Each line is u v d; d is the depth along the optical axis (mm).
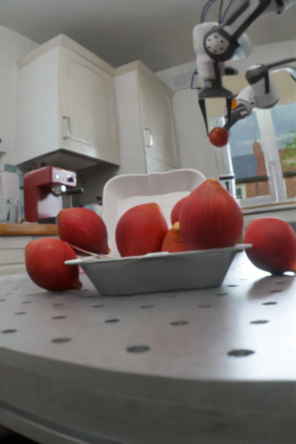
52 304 312
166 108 2530
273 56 2220
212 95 924
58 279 398
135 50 2343
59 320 230
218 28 697
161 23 1986
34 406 166
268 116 2352
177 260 329
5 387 164
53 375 141
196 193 327
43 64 1760
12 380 159
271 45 2218
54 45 1708
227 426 102
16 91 1871
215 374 107
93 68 1990
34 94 1786
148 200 618
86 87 1906
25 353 150
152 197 621
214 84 893
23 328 205
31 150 1780
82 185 2362
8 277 825
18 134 1845
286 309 189
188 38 2198
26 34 1896
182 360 126
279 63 1040
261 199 2410
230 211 312
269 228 365
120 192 628
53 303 318
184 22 1979
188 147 2615
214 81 888
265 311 194
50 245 402
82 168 2326
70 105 1758
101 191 2278
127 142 2174
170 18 1926
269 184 2376
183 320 200
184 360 126
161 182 616
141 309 253
